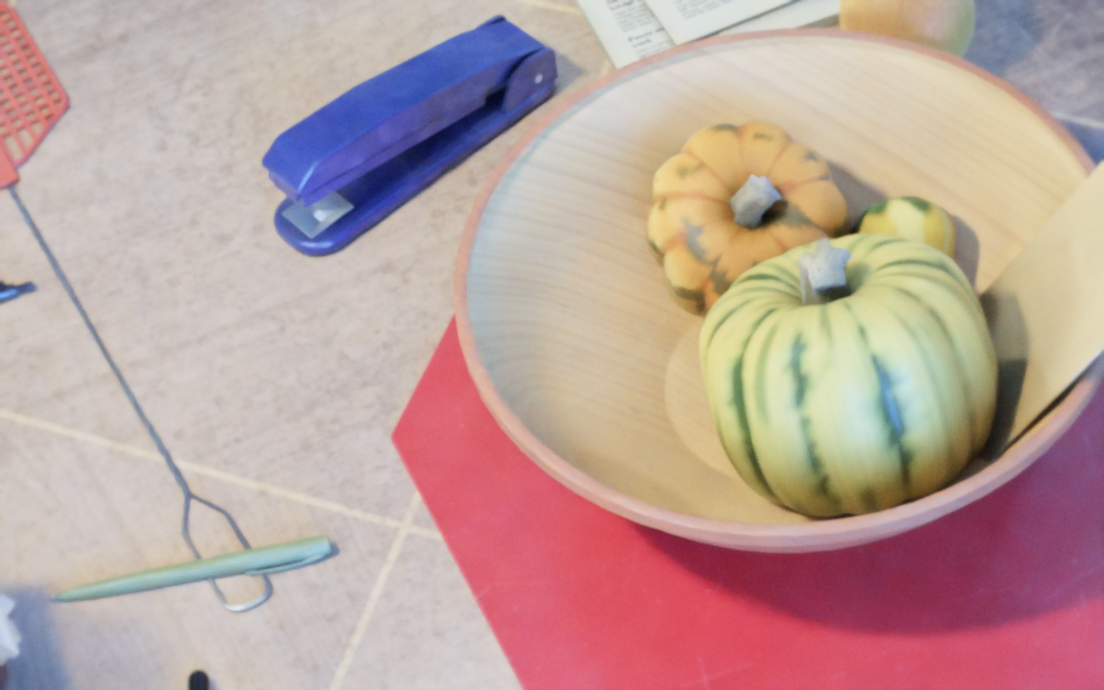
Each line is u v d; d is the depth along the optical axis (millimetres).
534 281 1376
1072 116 1489
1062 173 1348
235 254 1488
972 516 1333
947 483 1281
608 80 1400
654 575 1331
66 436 1423
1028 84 1507
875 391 1239
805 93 1417
